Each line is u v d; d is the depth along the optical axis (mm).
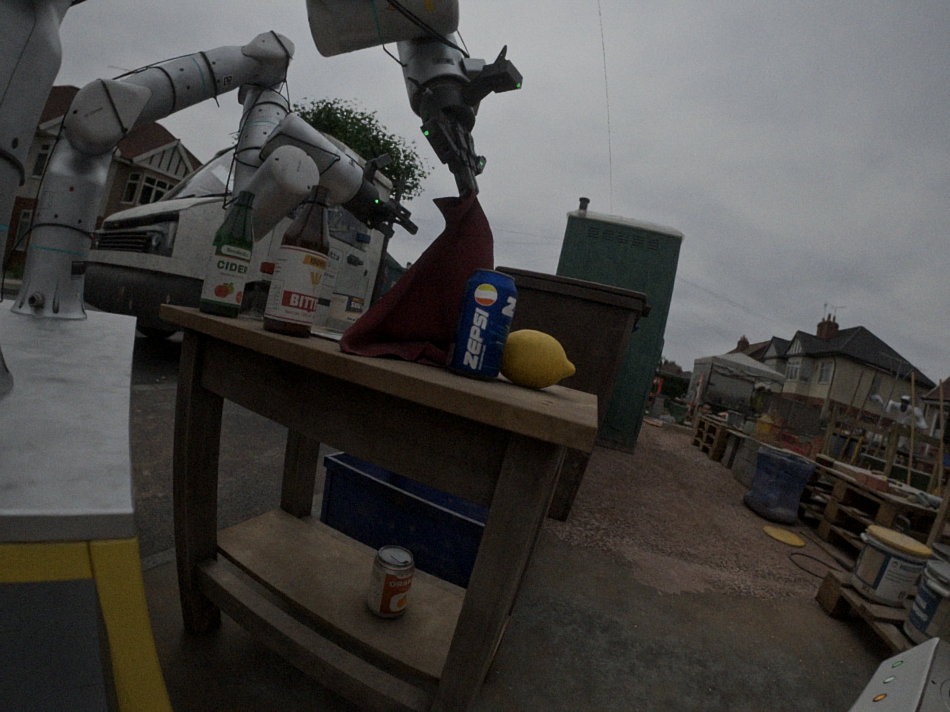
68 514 105
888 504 1293
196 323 428
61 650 215
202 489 538
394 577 531
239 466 1327
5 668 155
